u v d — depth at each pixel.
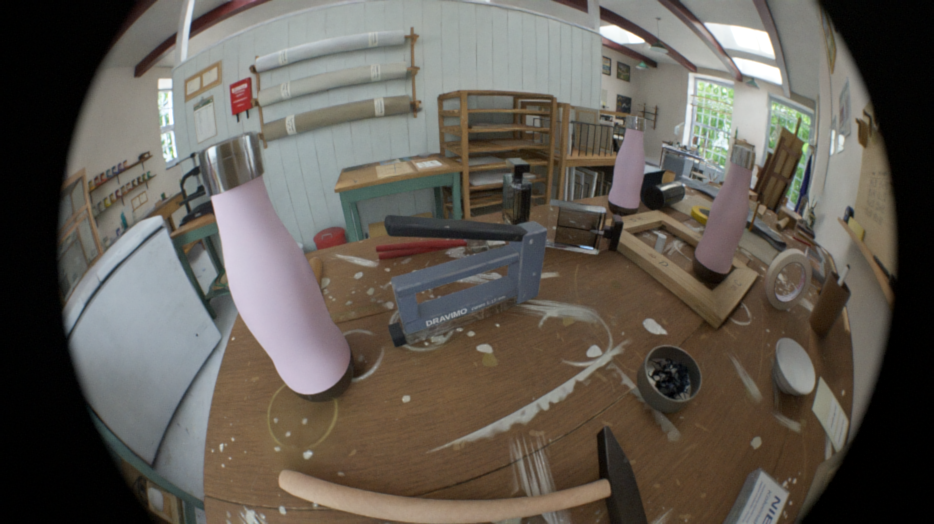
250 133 0.106
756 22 0.824
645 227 0.481
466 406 0.203
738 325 0.237
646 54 4.314
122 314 0.330
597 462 0.148
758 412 0.124
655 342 0.246
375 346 0.259
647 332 0.260
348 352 0.211
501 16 1.589
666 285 0.327
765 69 1.930
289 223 1.738
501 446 0.170
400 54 1.507
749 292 0.289
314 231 1.863
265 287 0.129
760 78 2.196
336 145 1.649
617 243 0.389
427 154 1.859
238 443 0.127
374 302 0.320
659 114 5.325
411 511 0.111
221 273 1.439
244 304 0.124
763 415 0.117
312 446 0.152
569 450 0.161
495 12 1.556
